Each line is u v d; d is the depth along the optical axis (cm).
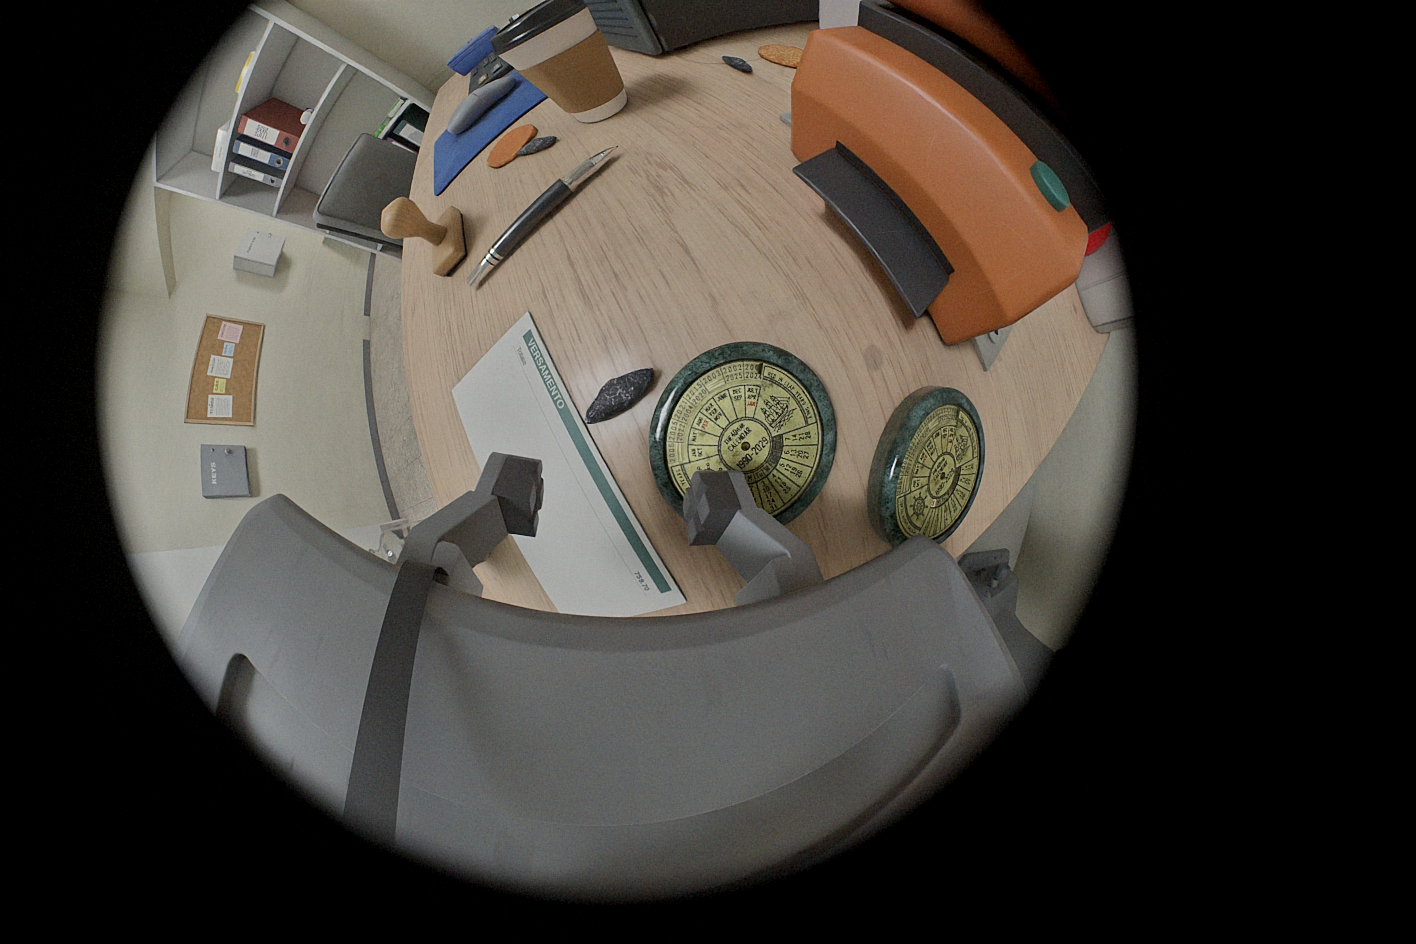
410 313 22.1
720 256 11.8
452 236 17.7
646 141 13.7
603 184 14.6
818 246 9.9
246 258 59.2
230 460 40.8
